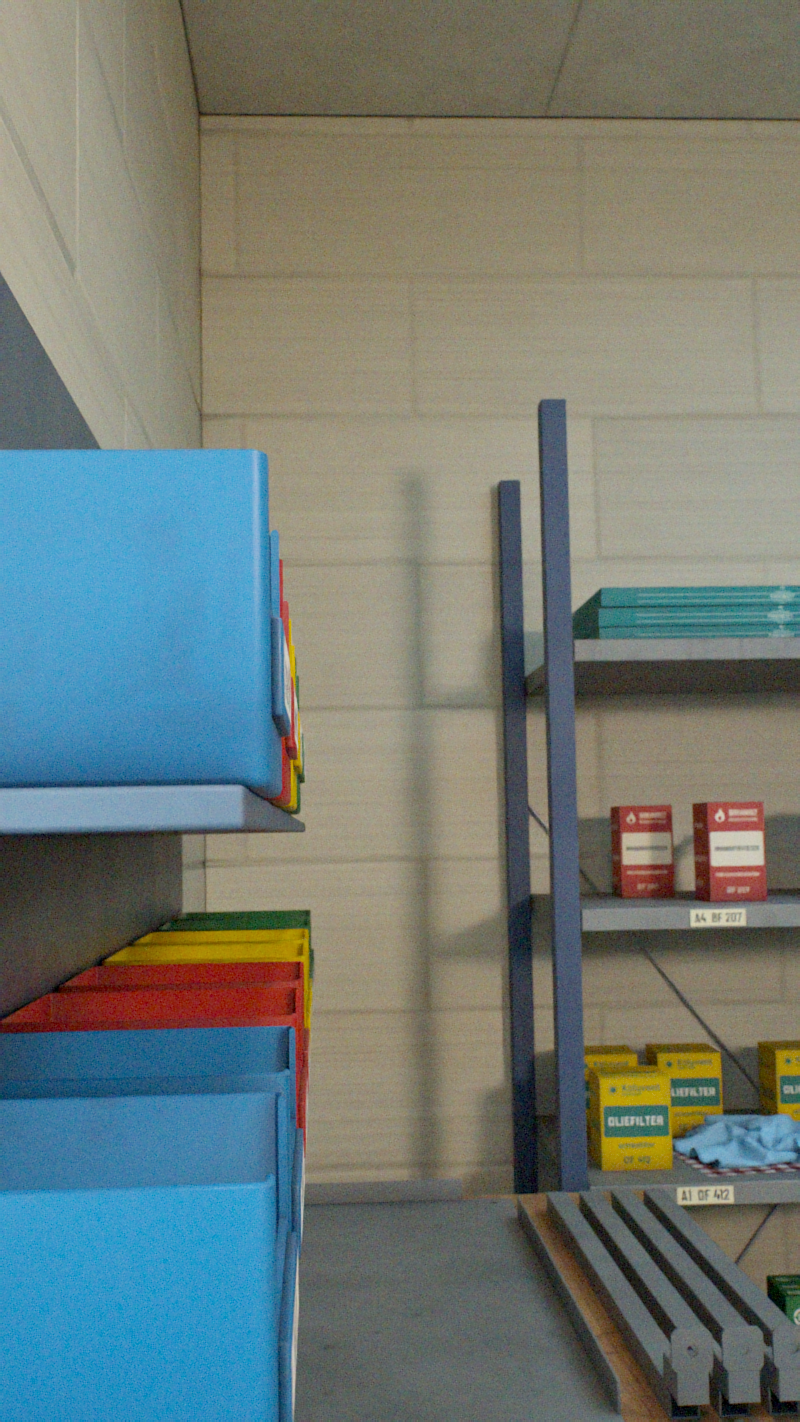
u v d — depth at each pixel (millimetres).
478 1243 1663
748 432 2551
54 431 1010
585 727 2493
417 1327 1385
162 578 432
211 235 2526
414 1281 1527
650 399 2546
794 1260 2440
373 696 2477
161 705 429
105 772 426
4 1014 826
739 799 2498
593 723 2495
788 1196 1946
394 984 2441
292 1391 425
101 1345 404
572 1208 1726
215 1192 409
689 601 2085
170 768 427
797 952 2482
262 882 2442
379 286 2535
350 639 2483
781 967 2481
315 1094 2419
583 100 2517
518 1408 1187
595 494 2530
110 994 927
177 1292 406
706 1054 2243
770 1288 2079
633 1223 1680
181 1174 551
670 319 2560
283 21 2255
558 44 2336
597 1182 1955
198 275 2479
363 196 2546
